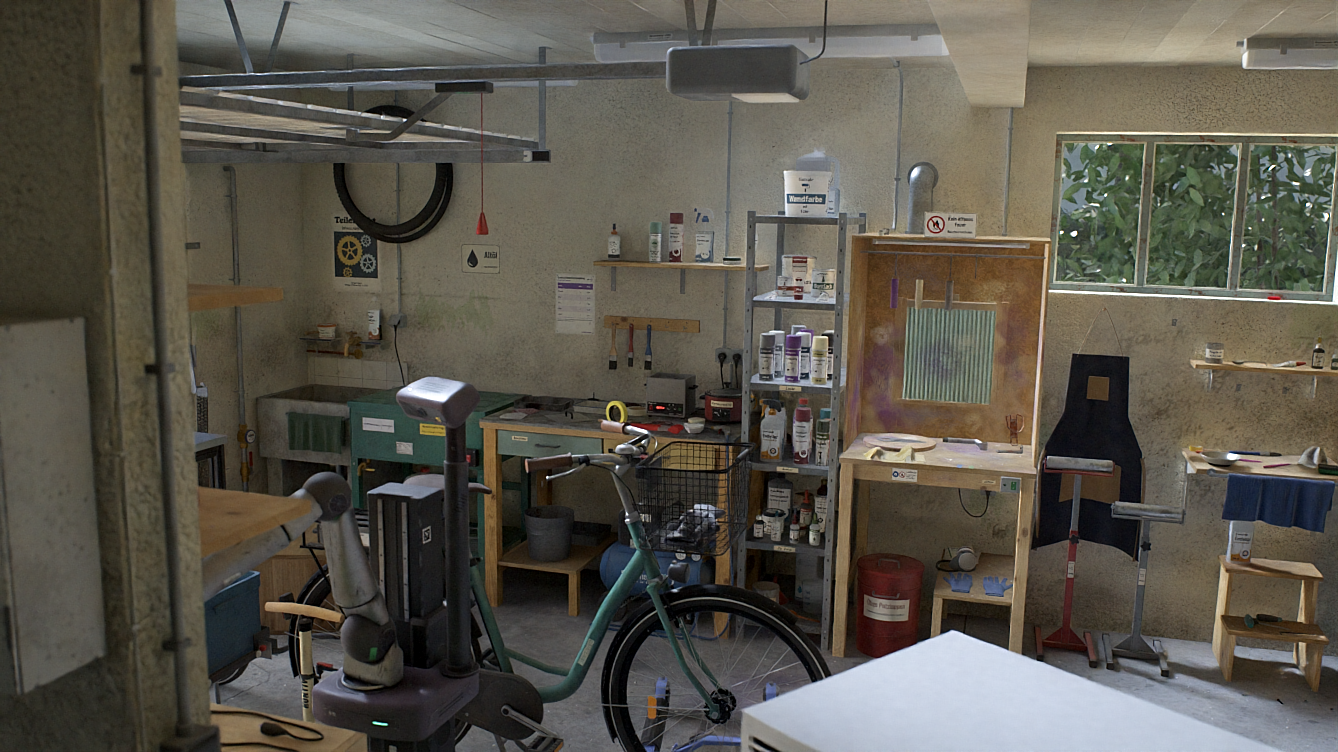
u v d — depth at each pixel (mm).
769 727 1369
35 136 1243
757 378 4558
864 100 4762
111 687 1326
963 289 4604
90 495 1276
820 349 4388
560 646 4518
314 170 5652
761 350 4469
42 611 1217
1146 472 4629
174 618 1363
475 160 4394
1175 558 4639
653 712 3215
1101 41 3807
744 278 5039
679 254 5005
